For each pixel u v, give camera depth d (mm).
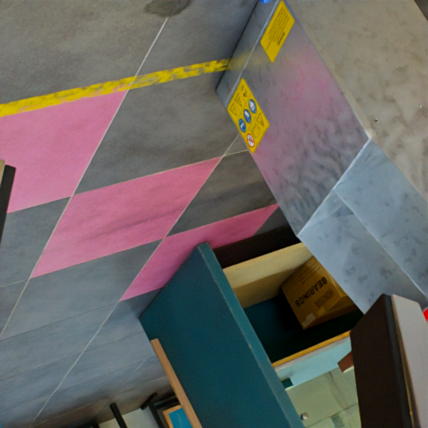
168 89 2350
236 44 2309
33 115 2142
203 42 2223
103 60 2080
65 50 1970
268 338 4203
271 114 2273
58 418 5007
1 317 3209
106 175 2618
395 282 2368
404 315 166
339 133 2055
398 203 2194
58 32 1898
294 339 4253
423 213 2201
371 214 2161
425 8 2635
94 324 3796
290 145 2243
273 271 3882
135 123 2427
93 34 1968
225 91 2432
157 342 3920
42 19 1830
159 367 5046
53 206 2628
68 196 2622
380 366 161
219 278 3490
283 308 4309
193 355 3730
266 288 4079
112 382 4843
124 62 2132
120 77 2183
